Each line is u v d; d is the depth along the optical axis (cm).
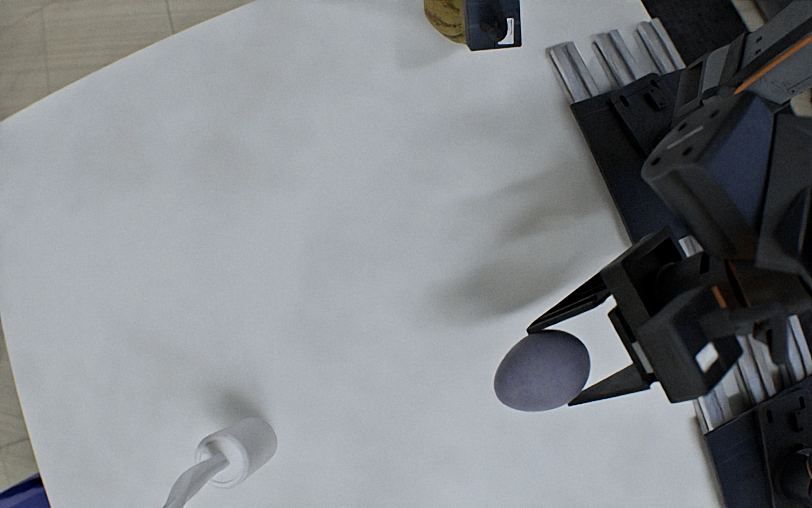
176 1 158.8
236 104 61.2
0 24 162.0
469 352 55.5
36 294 58.2
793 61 30.0
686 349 22.0
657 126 54.2
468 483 53.2
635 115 54.5
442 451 53.9
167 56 62.8
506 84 60.4
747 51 34.8
